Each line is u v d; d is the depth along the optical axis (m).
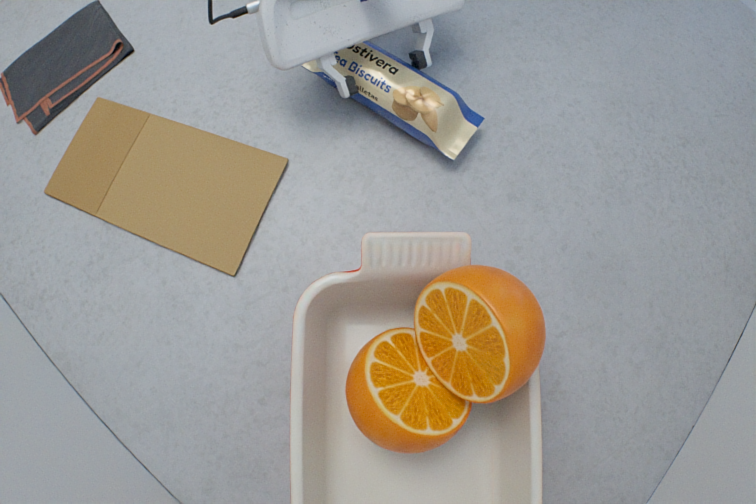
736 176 0.480
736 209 0.469
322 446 0.378
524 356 0.293
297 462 0.332
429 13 0.421
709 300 0.441
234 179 0.463
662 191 0.472
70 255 0.447
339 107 0.492
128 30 0.523
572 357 0.426
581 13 0.535
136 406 0.409
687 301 0.441
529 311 0.302
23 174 0.471
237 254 0.443
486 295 0.298
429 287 0.335
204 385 0.416
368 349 0.349
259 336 0.429
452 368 0.338
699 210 0.467
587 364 0.425
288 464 0.399
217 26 0.522
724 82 0.515
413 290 0.389
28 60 0.503
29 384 0.350
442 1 0.420
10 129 0.487
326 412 0.394
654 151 0.485
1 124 0.490
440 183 0.470
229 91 0.497
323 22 0.390
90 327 0.428
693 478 0.354
